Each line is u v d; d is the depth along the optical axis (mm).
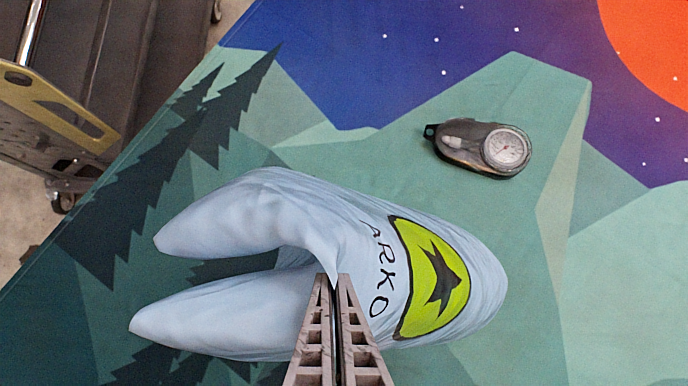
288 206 192
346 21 680
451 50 665
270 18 685
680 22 663
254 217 191
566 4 675
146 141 649
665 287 585
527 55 659
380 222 243
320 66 666
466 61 660
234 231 195
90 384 581
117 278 609
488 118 641
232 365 581
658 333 574
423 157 632
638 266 592
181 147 646
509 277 594
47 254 619
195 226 204
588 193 614
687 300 581
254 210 194
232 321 182
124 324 596
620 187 614
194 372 581
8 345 595
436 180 624
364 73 661
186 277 606
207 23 1531
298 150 639
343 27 678
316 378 132
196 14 1556
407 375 572
